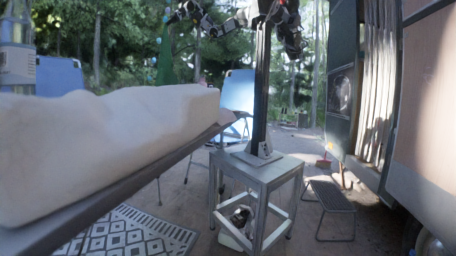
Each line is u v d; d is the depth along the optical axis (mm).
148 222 1045
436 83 400
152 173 223
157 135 226
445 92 355
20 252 53
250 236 1002
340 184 1768
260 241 686
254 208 1348
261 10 485
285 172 735
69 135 109
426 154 455
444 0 293
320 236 1019
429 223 386
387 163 770
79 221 108
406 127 597
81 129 120
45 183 89
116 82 6862
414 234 529
